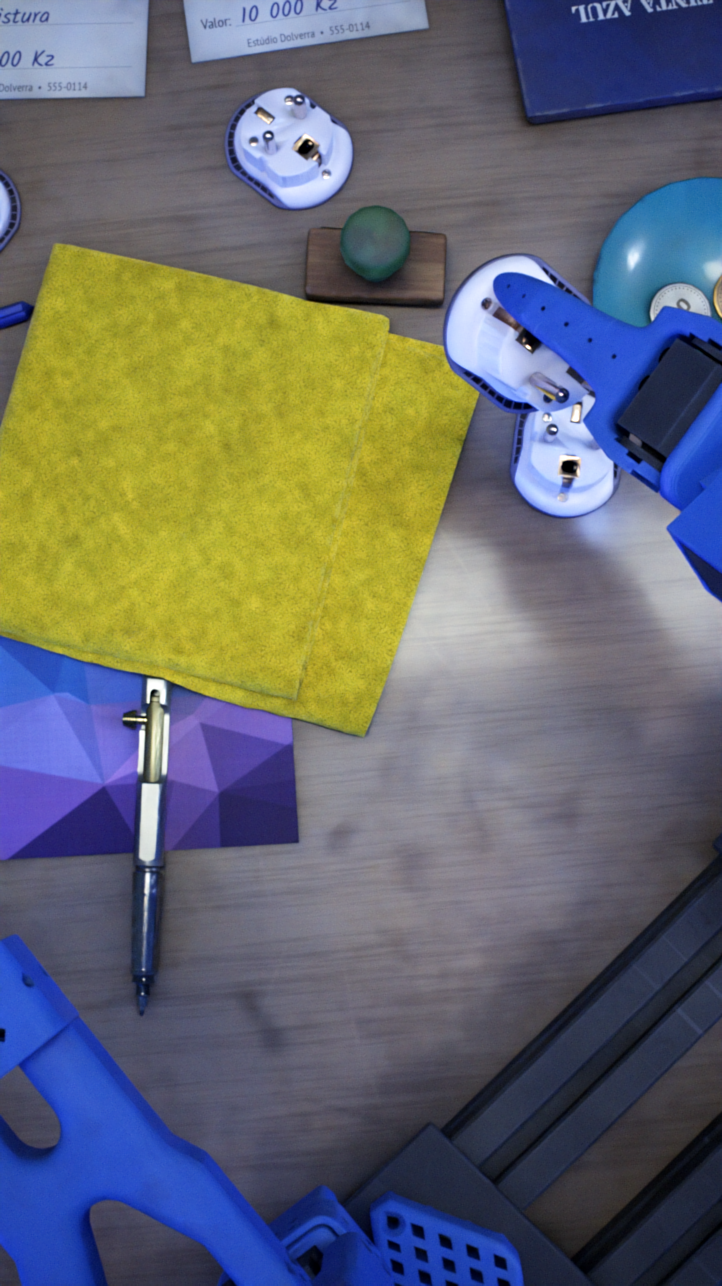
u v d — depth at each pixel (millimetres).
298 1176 797
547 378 608
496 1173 764
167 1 828
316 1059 800
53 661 808
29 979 513
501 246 821
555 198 822
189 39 825
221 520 804
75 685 808
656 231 813
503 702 809
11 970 509
